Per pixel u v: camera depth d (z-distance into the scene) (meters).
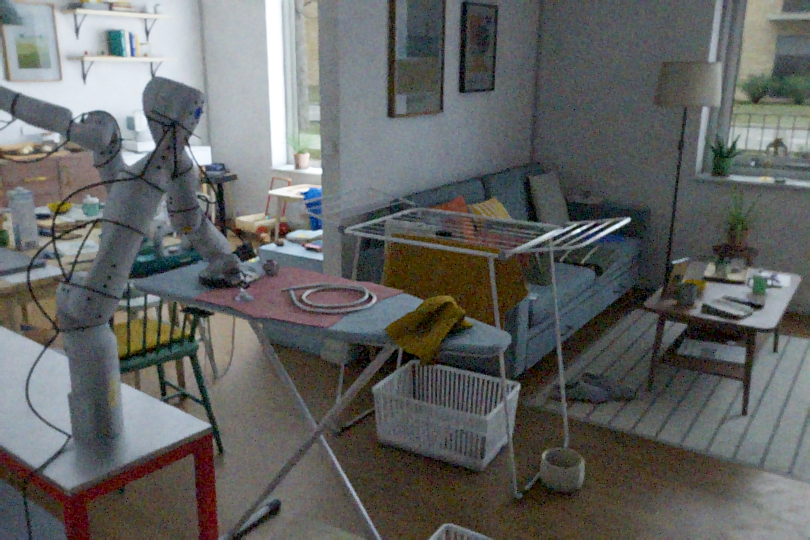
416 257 2.728
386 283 2.796
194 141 7.081
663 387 3.656
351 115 3.621
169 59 6.459
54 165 5.496
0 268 2.775
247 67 6.758
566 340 4.261
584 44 5.088
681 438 3.169
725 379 3.757
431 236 2.926
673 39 4.780
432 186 4.365
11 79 5.545
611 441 3.146
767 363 3.961
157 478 2.840
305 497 2.724
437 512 2.643
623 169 5.133
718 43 4.831
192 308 2.172
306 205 6.033
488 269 2.578
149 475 2.860
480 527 2.562
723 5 4.767
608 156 5.169
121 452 1.481
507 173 4.652
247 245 1.959
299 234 4.230
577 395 3.486
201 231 1.811
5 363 1.900
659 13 4.791
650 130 4.980
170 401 3.466
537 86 5.331
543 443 3.122
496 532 2.536
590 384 3.608
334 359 3.897
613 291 4.516
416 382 3.356
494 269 2.566
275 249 4.036
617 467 2.947
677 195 4.980
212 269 1.862
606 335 4.332
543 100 5.330
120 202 1.462
